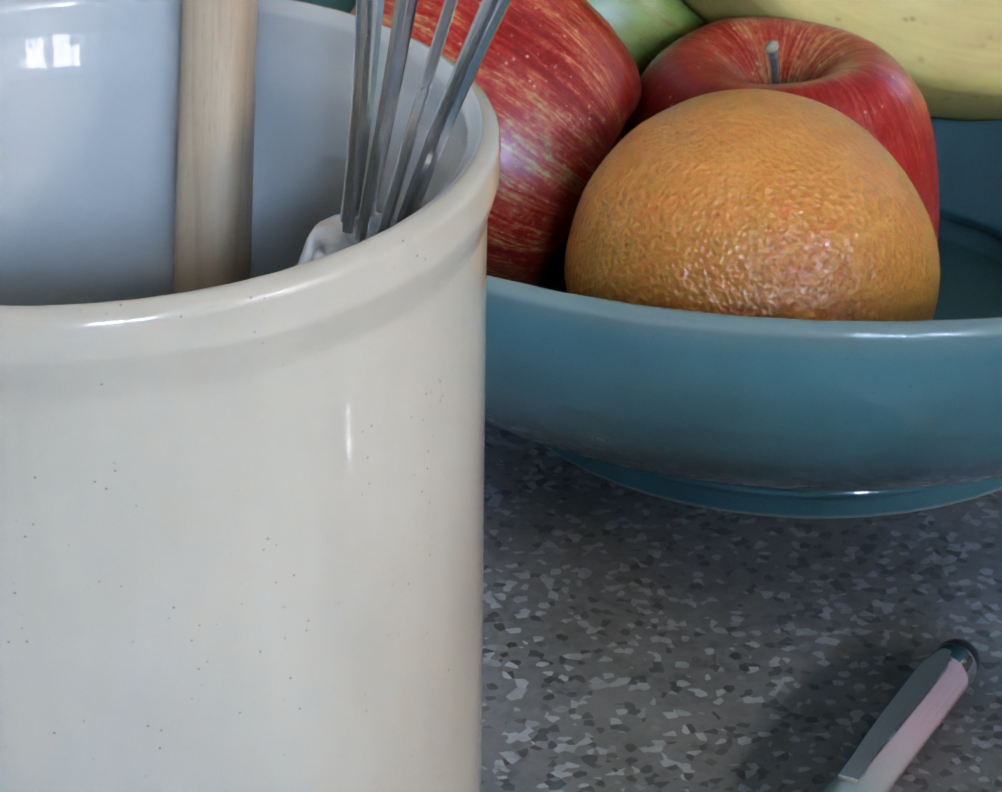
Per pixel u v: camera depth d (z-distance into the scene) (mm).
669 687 565
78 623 395
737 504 622
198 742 408
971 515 622
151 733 405
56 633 395
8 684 400
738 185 564
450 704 444
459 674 445
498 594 595
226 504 391
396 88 406
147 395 379
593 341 532
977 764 541
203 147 465
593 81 629
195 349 376
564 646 578
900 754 531
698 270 563
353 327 390
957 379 526
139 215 490
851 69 641
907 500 621
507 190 622
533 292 533
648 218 569
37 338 371
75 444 381
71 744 404
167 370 377
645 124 589
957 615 587
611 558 607
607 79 633
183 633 398
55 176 485
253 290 377
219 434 385
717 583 598
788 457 550
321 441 395
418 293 399
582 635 581
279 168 479
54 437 380
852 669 570
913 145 640
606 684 566
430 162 405
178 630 398
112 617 395
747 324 521
